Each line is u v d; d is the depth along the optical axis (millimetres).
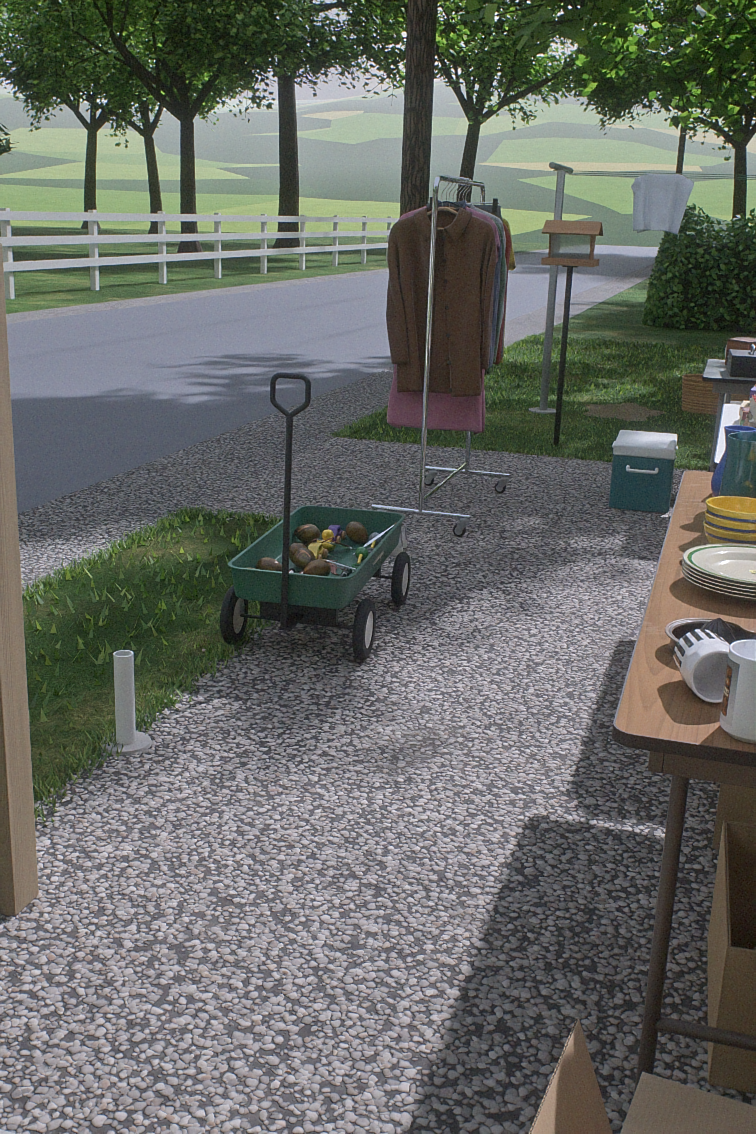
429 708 3464
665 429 8236
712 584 2139
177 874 2560
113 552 4864
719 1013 1950
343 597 3668
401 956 2306
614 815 2876
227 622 3806
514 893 2535
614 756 3198
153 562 4764
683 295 15852
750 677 1527
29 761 2368
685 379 8998
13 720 2295
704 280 15815
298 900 2480
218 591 4409
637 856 2700
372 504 5403
